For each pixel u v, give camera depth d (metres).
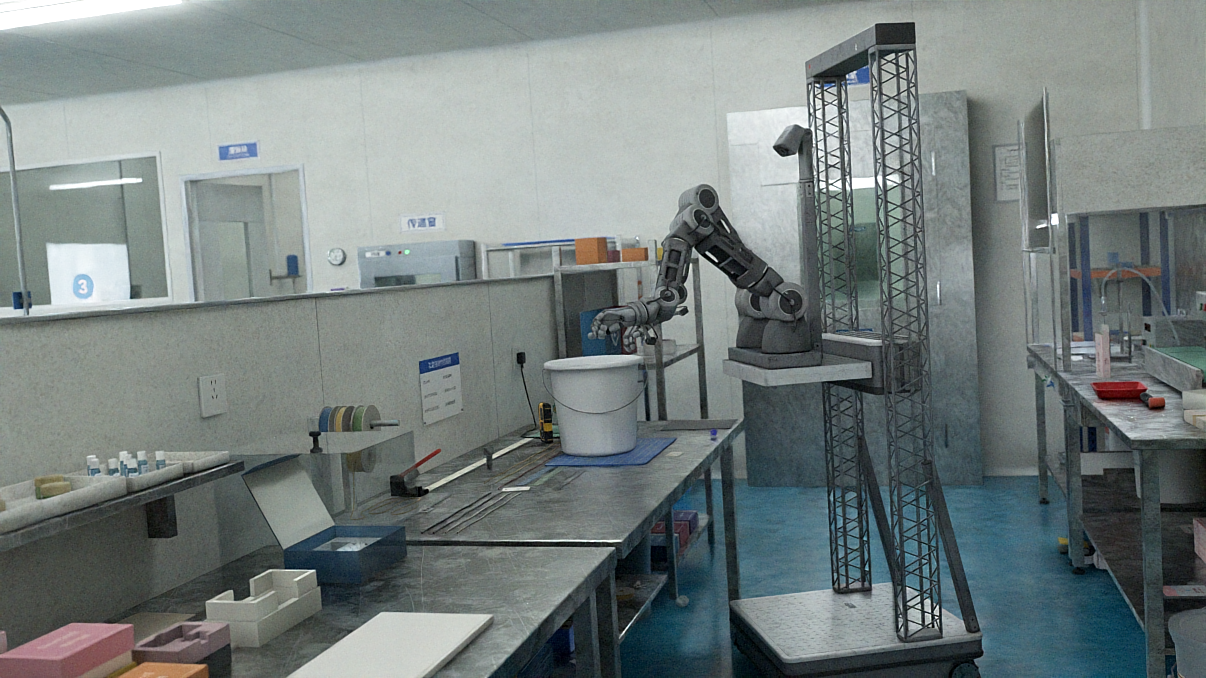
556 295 4.499
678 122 6.800
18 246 5.462
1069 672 3.468
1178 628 2.732
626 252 4.494
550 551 2.267
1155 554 2.958
